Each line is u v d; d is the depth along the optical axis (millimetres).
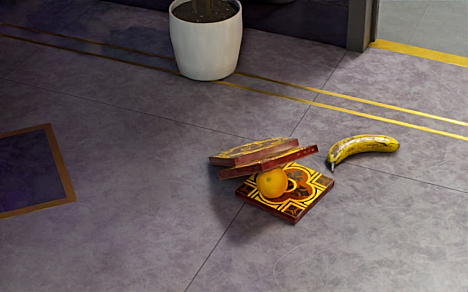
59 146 1923
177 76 2170
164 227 1688
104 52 2282
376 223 1688
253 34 2351
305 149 1693
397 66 2199
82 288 1548
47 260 1610
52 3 2546
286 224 1691
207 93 2100
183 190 1785
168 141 1933
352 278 1561
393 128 1964
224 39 2072
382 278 1559
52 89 2129
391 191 1771
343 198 1755
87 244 1648
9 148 1917
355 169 1836
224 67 2131
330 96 2081
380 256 1608
